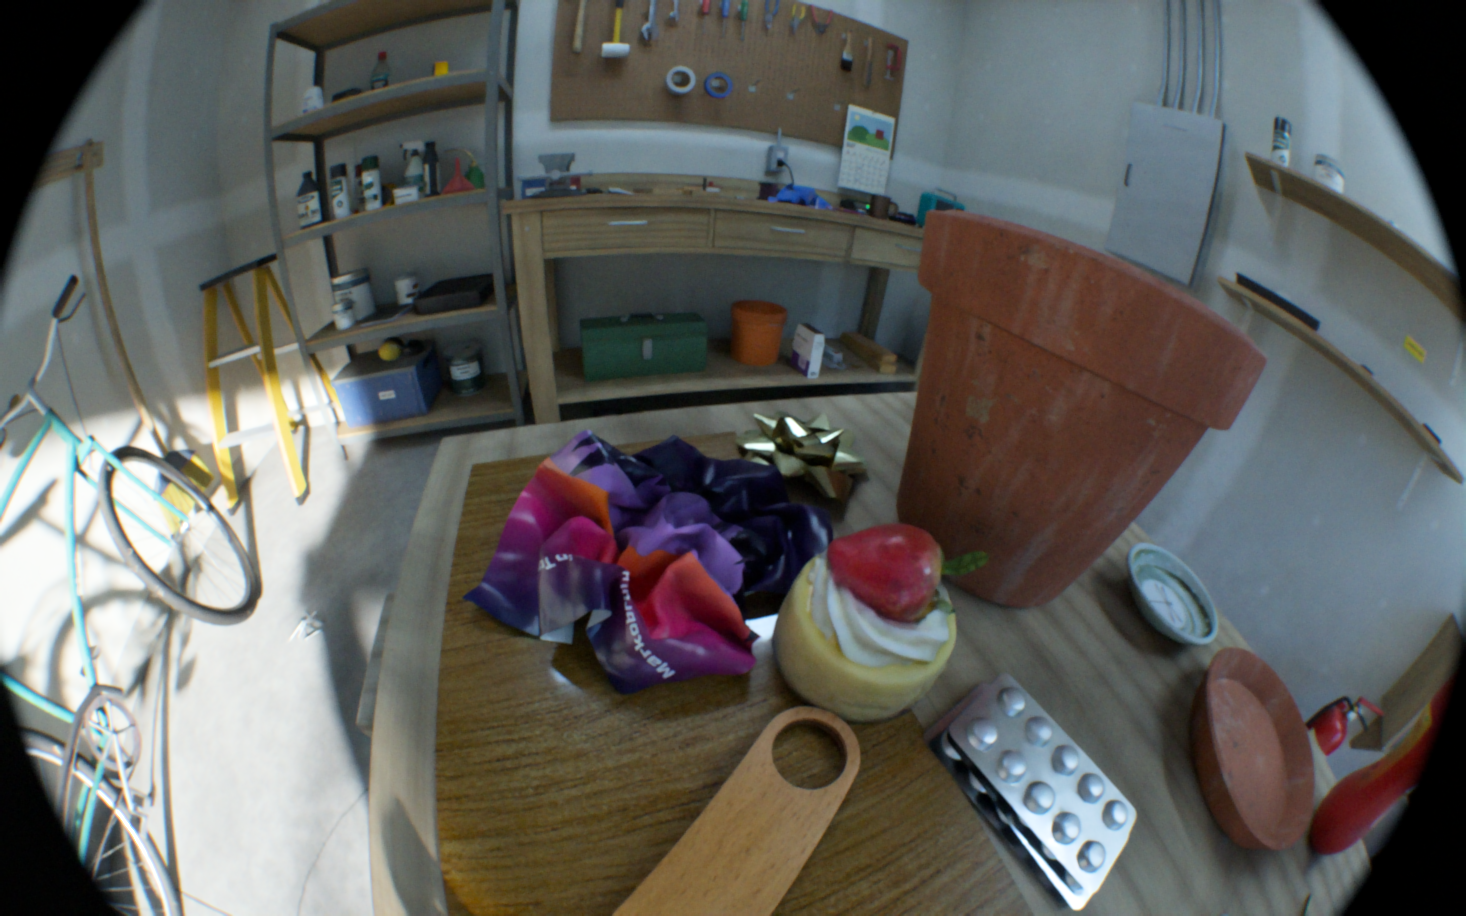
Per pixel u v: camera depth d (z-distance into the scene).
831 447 0.281
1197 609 0.186
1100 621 0.201
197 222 0.646
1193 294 0.841
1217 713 0.126
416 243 1.337
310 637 0.769
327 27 0.514
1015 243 0.120
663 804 0.126
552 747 0.138
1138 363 0.103
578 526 0.191
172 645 0.530
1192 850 0.074
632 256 1.710
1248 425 0.730
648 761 0.139
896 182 1.808
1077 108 0.984
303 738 0.562
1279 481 0.626
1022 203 1.434
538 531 0.213
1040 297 0.120
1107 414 0.126
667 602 0.185
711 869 0.103
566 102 1.203
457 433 1.598
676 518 0.207
